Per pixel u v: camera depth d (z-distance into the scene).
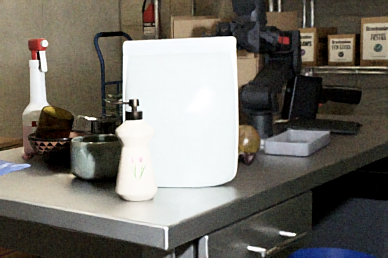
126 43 1.342
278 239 1.364
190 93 1.312
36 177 1.490
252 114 1.792
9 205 1.317
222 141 1.315
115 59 5.114
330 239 2.384
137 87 1.338
